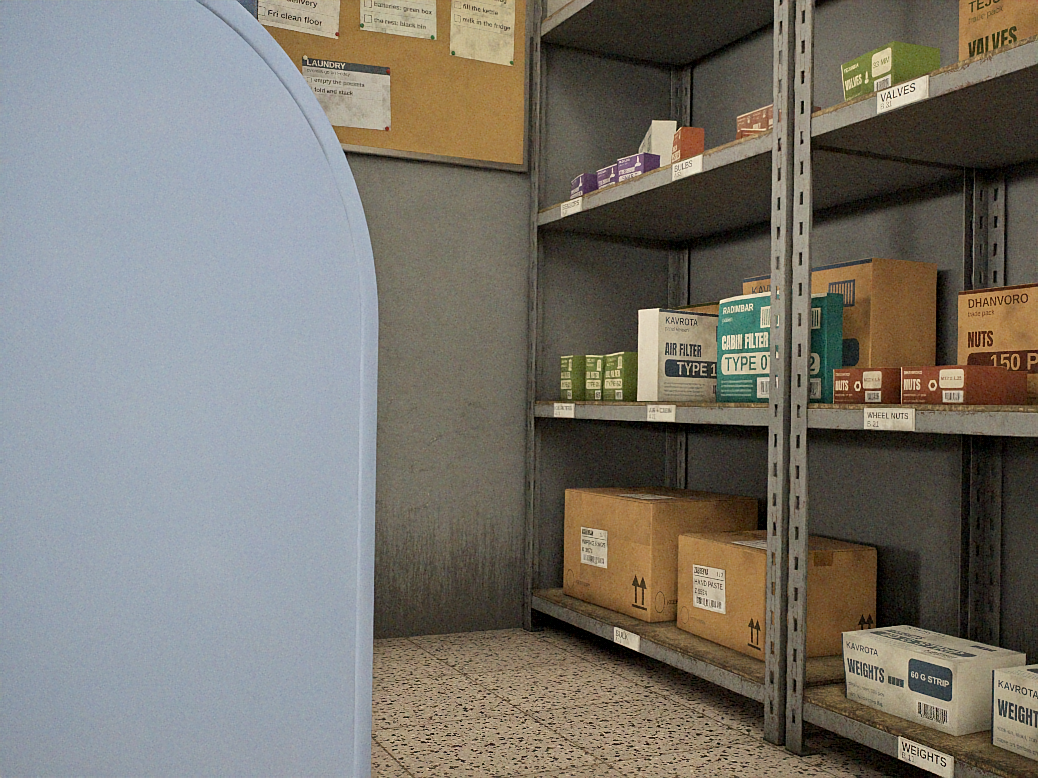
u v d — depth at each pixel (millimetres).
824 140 1770
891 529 2194
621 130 2844
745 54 2671
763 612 1968
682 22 2562
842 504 2327
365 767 666
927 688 1578
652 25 2586
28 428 480
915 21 2160
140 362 529
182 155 549
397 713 1949
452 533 2638
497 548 2689
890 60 1632
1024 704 1447
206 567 564
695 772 1659
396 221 2578
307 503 624
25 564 479
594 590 2499
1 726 470
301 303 619
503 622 2695
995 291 1795
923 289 2013
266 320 597
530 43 2731
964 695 1539
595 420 2808
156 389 537
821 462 2390
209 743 566
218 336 569
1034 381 1722
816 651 2006
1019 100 1520
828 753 1760
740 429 2662
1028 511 1896
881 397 1635
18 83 475
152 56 533
